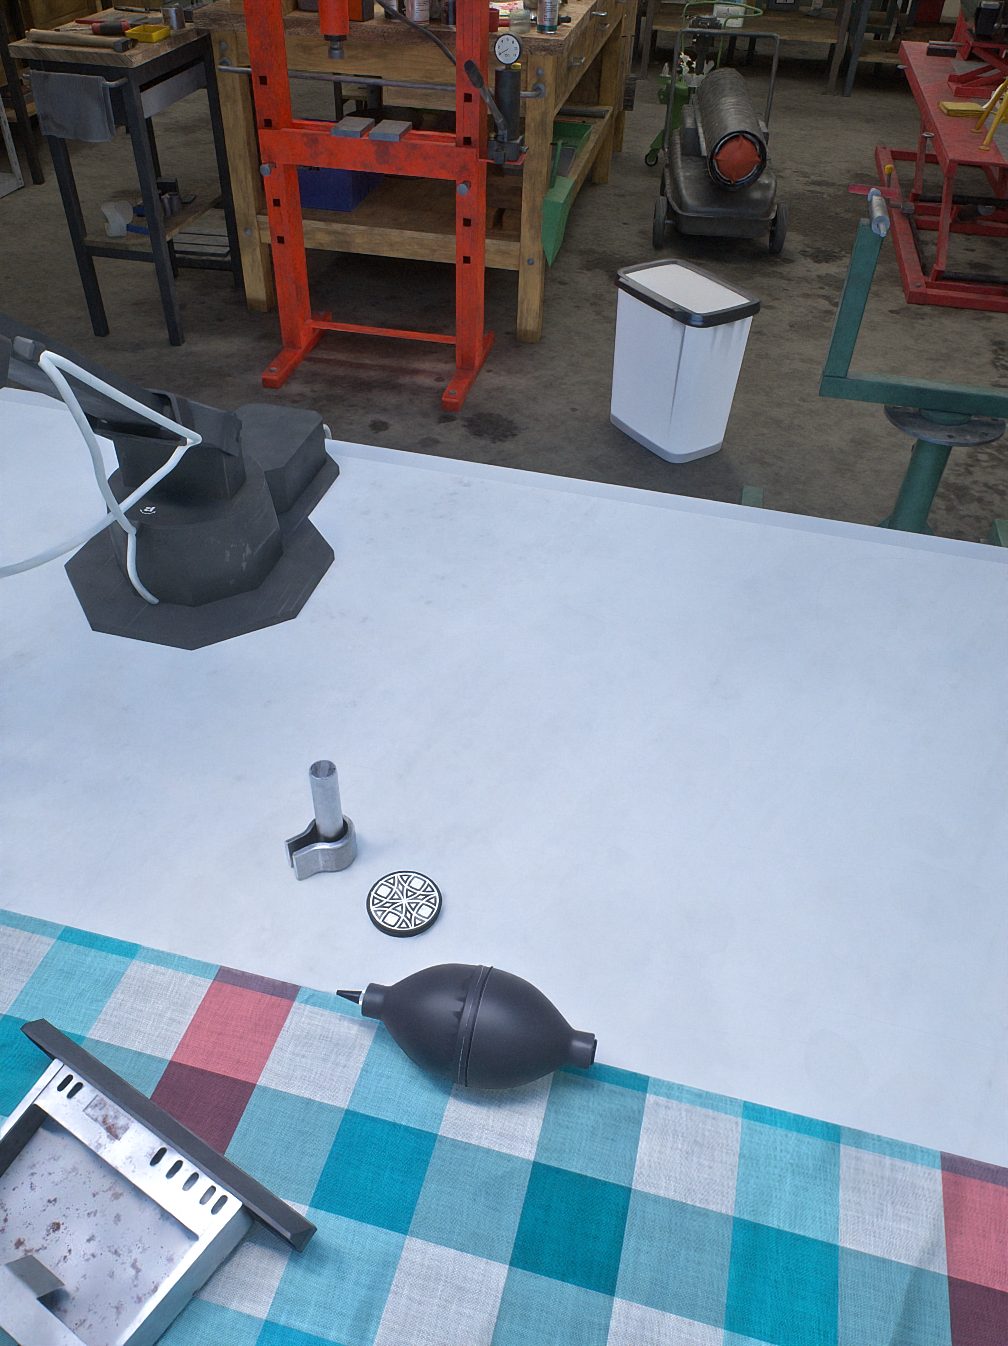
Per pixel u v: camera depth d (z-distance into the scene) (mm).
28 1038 548
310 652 792
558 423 2906
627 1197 497
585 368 3174
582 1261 475
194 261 3667
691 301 2552
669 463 2758
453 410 2938
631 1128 522
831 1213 494
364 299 3524
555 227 2970
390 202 3341
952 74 3984
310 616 825
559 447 2805
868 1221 492
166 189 3332
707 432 2732
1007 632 836
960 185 4705
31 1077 533
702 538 924
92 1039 549
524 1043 502
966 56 4320
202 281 3600
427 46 2819
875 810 688
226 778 693
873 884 642
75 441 1020
